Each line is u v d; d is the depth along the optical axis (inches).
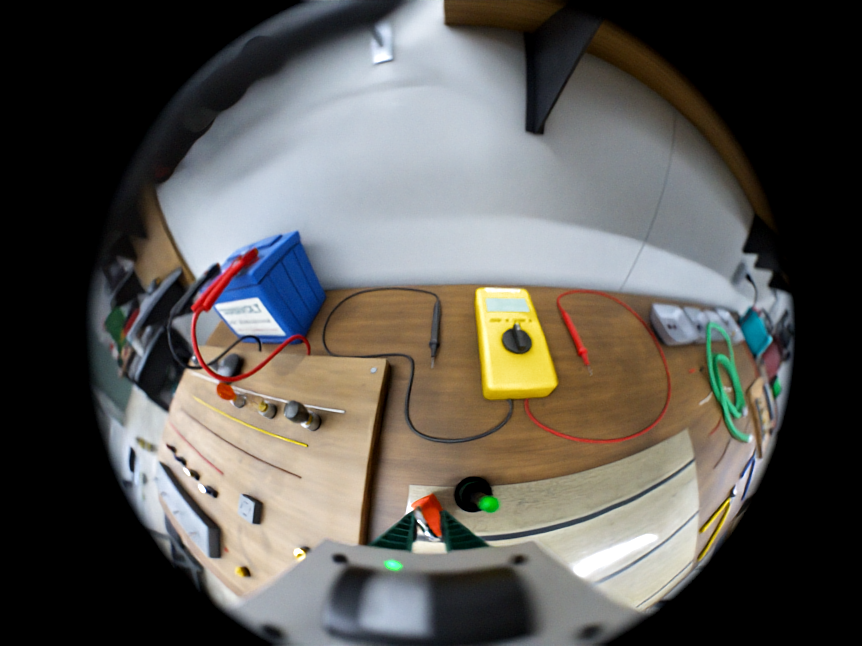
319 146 8.16
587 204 10.23
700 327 10.67
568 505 5.92
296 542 4.38
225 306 9.78
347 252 14.31
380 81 5.50
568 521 5.41
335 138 7.96
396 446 8.50
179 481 3.76
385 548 2.63
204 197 8.07
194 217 9.03
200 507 3.47
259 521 4.53
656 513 3.86
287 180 9.47
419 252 14.35
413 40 3.38
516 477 7.24
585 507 5.63
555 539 4.98
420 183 10.57
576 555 4.13
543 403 9.38
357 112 6.89
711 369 7.19
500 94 6.04
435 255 14.50
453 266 15.16
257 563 2.82
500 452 8.07
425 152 9.09
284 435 7.72
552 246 13.13
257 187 9.26
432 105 6.88
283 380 9.79
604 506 5.37
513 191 10.55
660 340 10.90
